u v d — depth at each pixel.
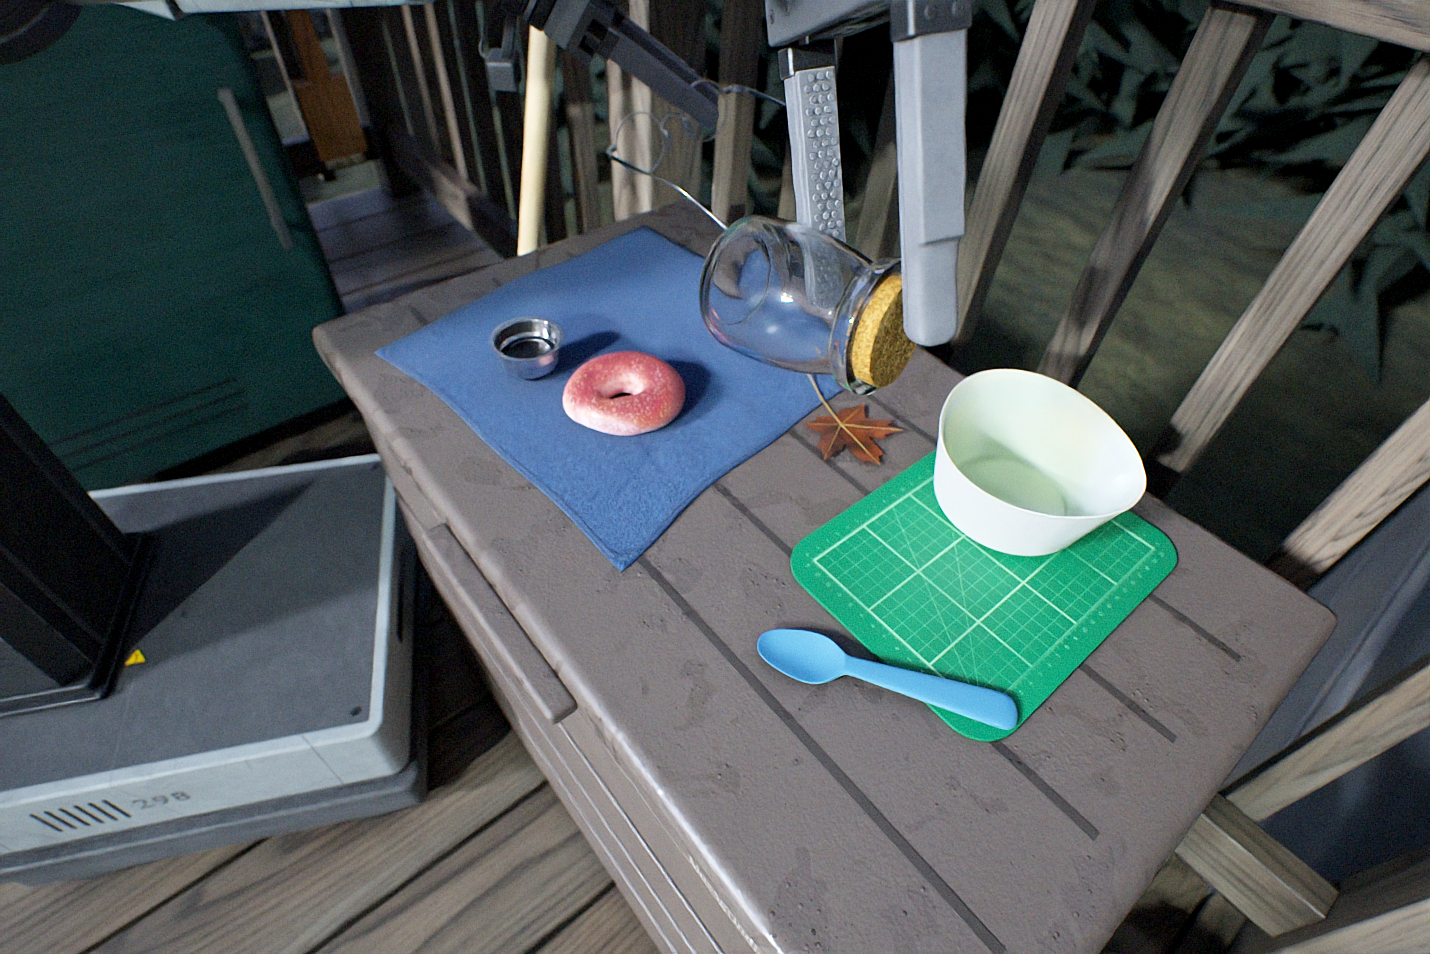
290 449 1.301
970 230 0.709
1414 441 0.511
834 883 0.368
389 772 0.779
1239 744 0.427
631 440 0.574
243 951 0.795
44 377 0.945
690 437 0.579
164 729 0.707
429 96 1.603
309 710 0.726
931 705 0.431
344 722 0.719
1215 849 0.766
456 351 0.641
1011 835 0.387
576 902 0.839
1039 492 0.543
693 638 0.459
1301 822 1.283
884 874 0.372
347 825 0.885
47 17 0.234
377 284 1.663
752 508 0.533
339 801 0.802
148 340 0.996
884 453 0.577
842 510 0.535
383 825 0.887
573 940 0.814
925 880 0.371
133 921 0.816
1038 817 0.394
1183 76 0.521
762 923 0.356
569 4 0.537
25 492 0.671
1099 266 0.627
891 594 0.483
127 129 0.851
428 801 0.907
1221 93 0.511
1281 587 0.503
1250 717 0.438
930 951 0.350
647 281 0.726
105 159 0.855
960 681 0.443
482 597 0.490
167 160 0.892
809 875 0.370
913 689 0.430
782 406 0.607
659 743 0.413
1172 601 0.492
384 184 1.923
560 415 0.591
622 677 0.439
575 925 0.823
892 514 0.530
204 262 0.983
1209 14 0.494
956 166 0.241
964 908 0.362
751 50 0.849
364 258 1.726
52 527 0.699
